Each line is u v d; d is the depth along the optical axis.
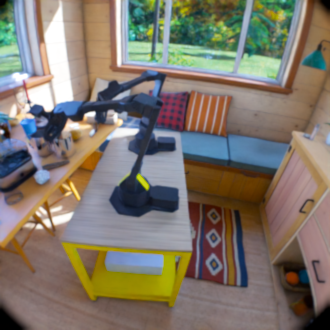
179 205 0.822
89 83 2.062
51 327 0.857
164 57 1.857
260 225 1.540
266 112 1.822
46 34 1.336
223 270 1.213
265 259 1.288
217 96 1.815
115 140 1.246
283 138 1.919
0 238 0.516
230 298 1.070
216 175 1.603
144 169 1.013
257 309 1.013
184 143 1.645
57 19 1.398
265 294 1.086
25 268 1.107
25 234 1.310
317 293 0.682
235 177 1.573
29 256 1.178
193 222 1.527
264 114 1.837
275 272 1.124
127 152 1.138
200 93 1.841
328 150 1.028
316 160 0.923
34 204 0.640
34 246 1.243
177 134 1.378
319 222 0.814
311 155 0.965
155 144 1.221
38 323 0.857
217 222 1.541
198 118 1.780
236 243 1.385
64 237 0.655
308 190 0.968
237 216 1.600
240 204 1.728
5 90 1.090
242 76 1.774
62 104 0.647
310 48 1.437
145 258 1.013
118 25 1.707
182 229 0.724
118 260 0.991
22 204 0.634
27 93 1.228
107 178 0.935
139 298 0.944
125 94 1.918
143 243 0.665
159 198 0.775
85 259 1.215
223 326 0.940
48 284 1.051
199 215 1.590
